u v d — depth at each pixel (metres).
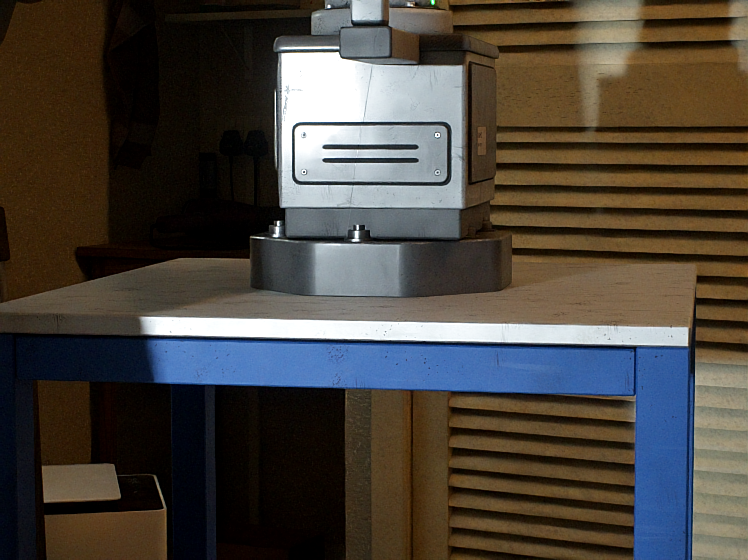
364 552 2.753
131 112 3.421
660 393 1.231
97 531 2.361
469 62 1.427
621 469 2.543
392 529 2.696
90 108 3.399
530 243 2.570
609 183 2.504
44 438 3.316
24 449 1.343
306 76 1.436
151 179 3.588
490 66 1.563
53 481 2.477
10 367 1.321
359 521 2.753
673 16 2.439
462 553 2.676
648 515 1.240
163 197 3.628
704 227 2.442
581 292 1.465
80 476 2.512
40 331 1.314
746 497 2.461
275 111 1.477
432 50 1.413
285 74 1.439
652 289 1.490
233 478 3.766
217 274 1.648
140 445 3.592
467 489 2.670
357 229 1.439
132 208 3.534
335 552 3.644
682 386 1.227
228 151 3.638
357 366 1.272
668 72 2.446
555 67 2.526
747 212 2.429
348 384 1.275
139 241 3.504
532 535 2.606
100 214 3.441
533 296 1.431
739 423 2.443
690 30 2.436
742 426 2.439
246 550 3.497
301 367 1.280
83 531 2.358
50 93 3.290
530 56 2.553
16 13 3.194
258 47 3.649
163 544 2.384
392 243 1.422
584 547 2.580
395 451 2.682
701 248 2.447
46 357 1.317
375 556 2.714
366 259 1.427
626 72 2.475
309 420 3.663
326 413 3.642
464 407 2.643
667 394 1.230
